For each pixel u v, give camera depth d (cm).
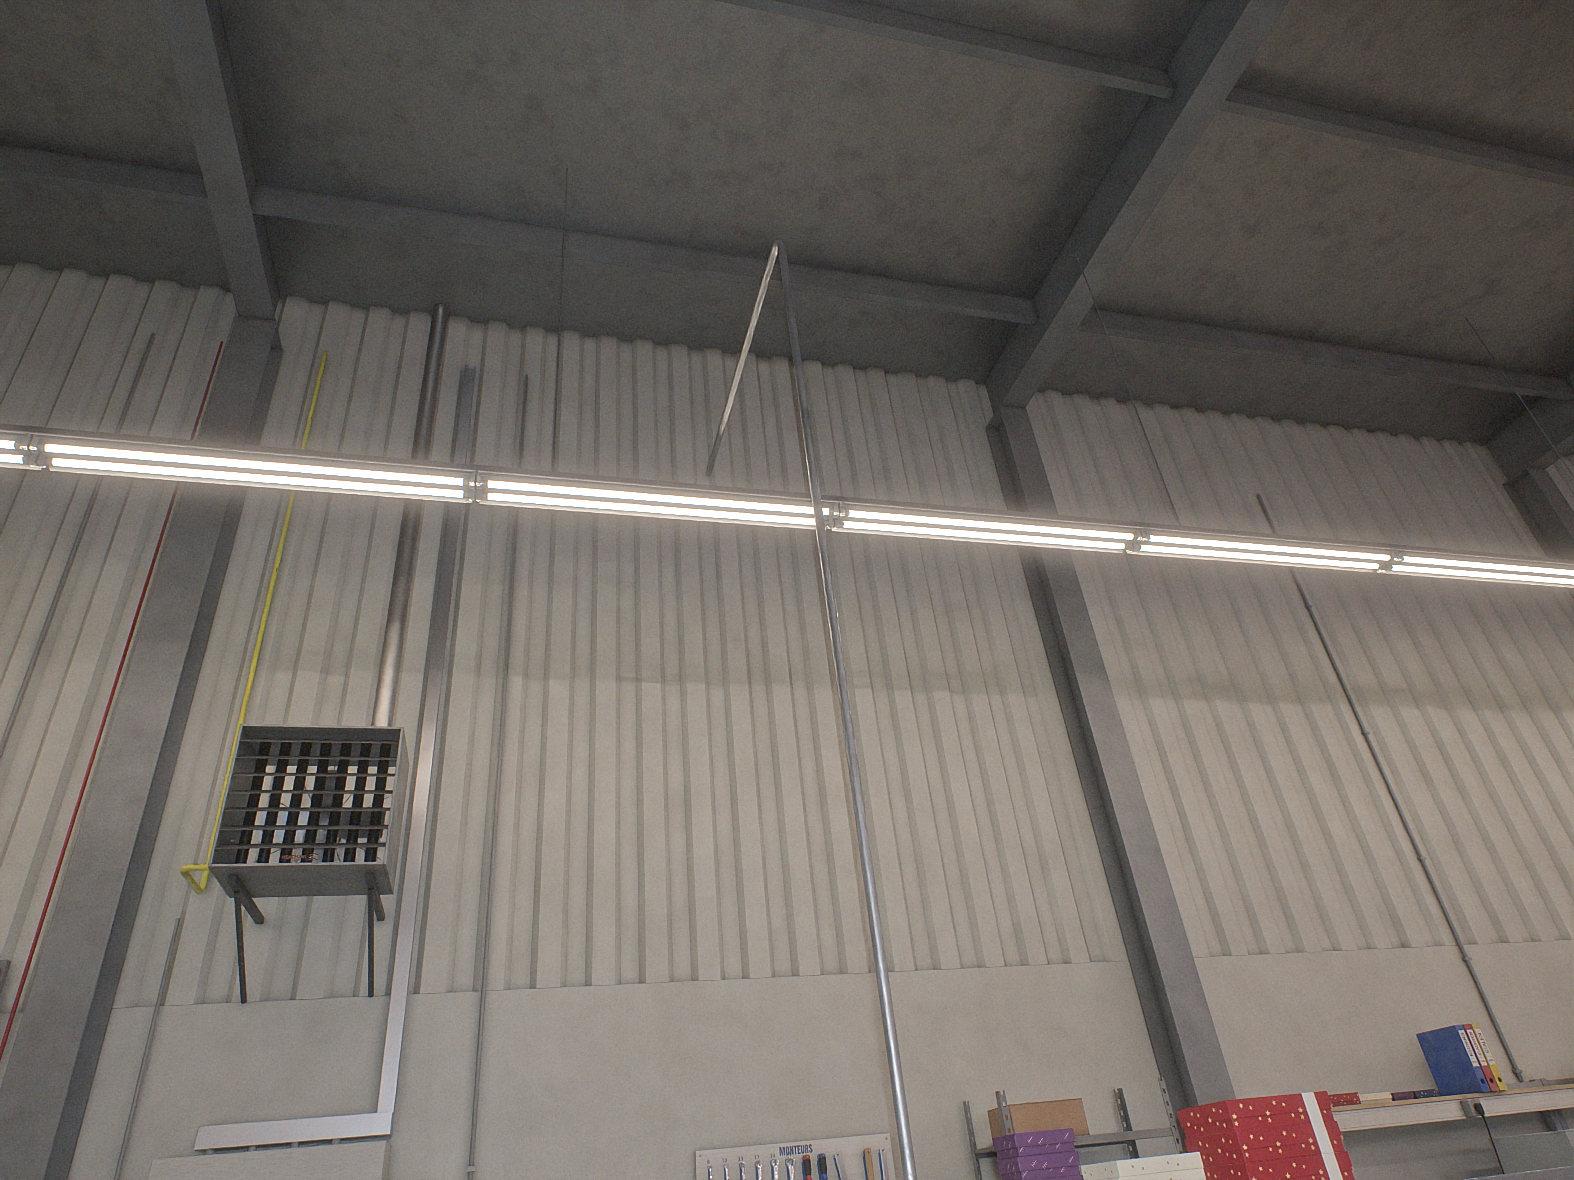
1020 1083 478.5
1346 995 549.7
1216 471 775.8
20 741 453.5
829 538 640.2
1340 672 693.1
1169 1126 485.2
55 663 476.6
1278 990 540.8
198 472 372.6
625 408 660.4
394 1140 402.9
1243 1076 508.8
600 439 635.3
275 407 585.7
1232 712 642.8
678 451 646.4
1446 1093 519.2
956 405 746.7
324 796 436.9
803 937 491.0
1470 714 702.7
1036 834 559.0
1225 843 588.4
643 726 532.1
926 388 748.7
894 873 521.9
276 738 420.7
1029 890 536.2
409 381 622.1
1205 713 641.4
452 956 448.2
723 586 596.1
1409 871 609.7
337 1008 423.6
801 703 569.1
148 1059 397.2
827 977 483.2
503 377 646.5
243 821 401.0
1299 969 551.2
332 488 390.8
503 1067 427.1
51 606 484.4
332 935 438.6
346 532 551.9
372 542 552.3
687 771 525.7
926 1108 461.4
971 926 519.7
